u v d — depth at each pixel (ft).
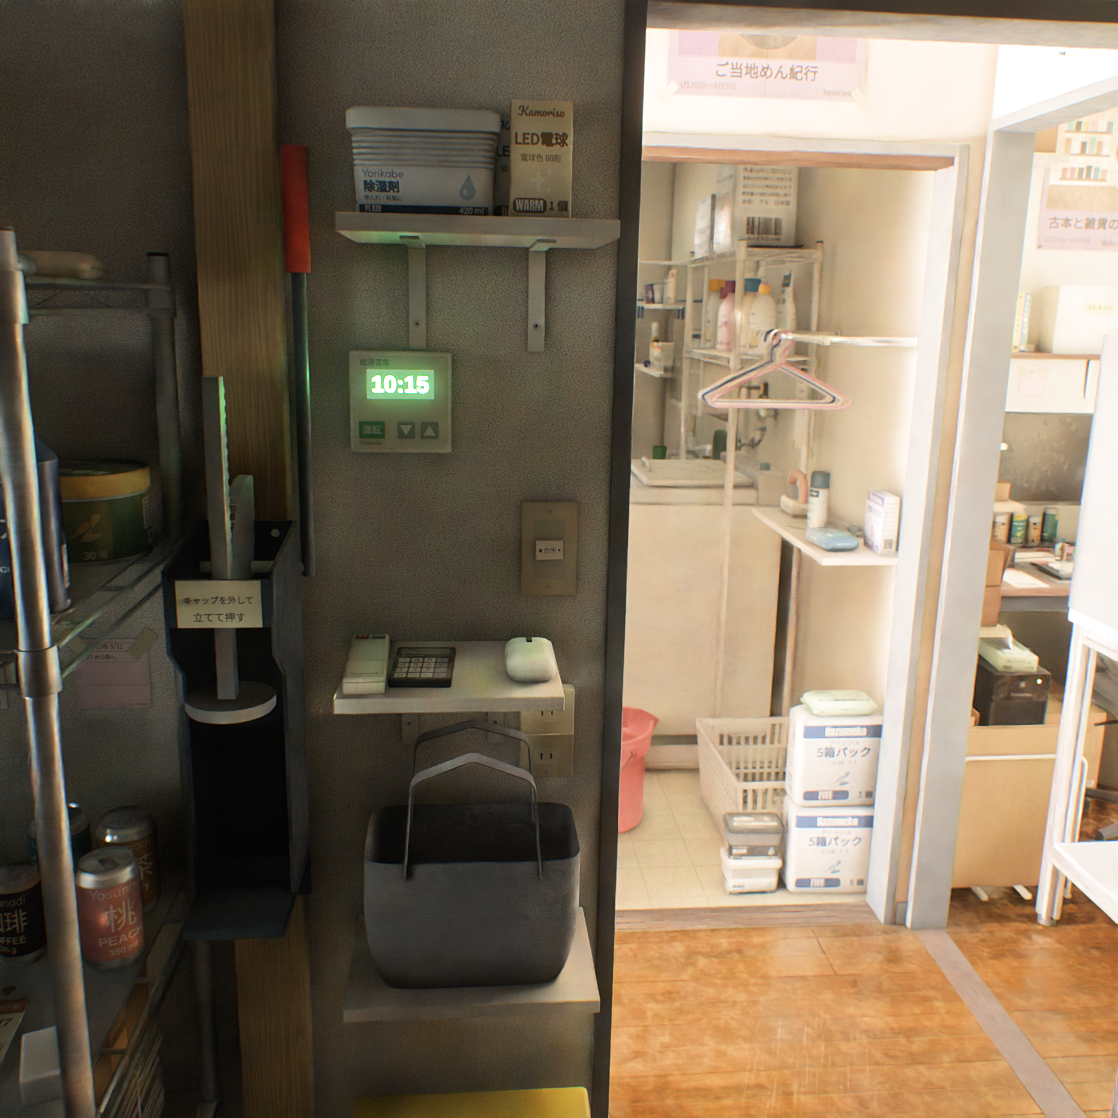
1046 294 11.612
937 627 8.219
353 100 3.886
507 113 3.943
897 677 8.491
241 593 3.547
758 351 10.697
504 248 4.051
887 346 8.397
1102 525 7.915
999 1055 7.273
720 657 11.265
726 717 11.802
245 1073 4.579
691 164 17.106
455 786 4.533
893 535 8.691
